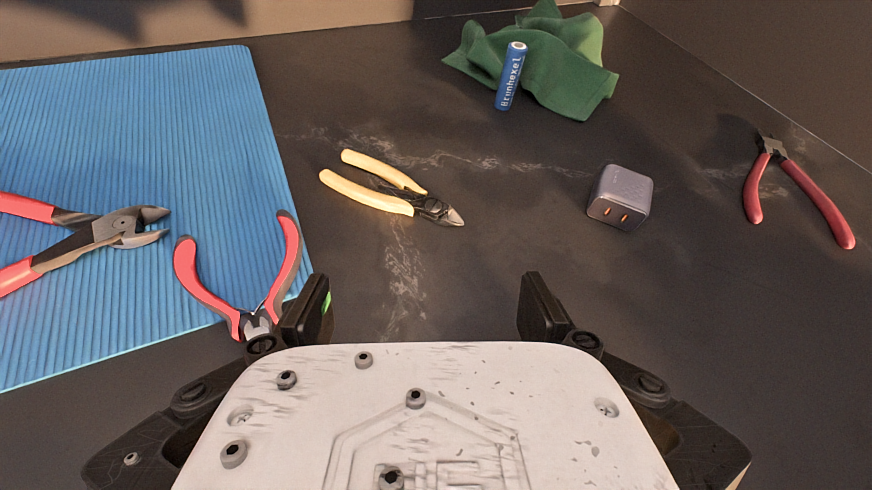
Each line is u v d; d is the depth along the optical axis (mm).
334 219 278
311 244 263
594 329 245
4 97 319
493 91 402
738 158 372
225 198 277
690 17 491
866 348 256
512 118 376
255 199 279
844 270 297
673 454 93
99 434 185
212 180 286
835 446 215
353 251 263
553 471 67
